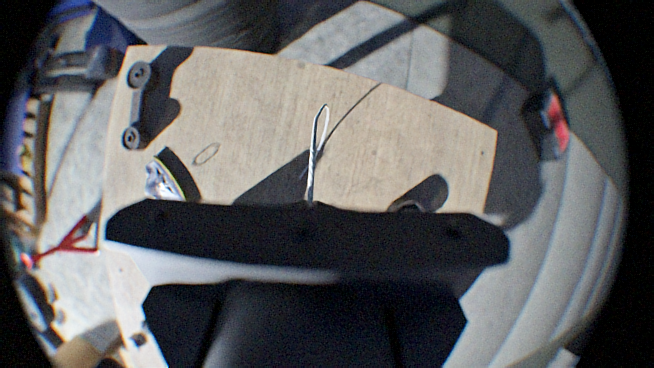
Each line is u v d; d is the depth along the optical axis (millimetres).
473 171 356
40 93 759
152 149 293
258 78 298
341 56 1060
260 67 296
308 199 114
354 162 329
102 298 1086
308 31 1022
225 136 304
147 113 284
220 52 285
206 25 503
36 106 726
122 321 324
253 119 306
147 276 57
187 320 52
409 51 1090
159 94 282
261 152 313
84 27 806
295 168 321
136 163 292
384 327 51
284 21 1001
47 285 1002
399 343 50
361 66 1078
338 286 52
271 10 702
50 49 732
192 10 435
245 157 312
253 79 297
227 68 290
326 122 296
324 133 309
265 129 309
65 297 1041
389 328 59
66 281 1029
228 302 54
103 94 925
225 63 289
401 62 1095
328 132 319
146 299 55
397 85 1111
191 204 52
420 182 346
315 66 304
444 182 351
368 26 1048
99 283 1070
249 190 319
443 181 351
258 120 307
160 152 295
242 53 289
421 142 337
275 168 318
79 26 793
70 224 992
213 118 299
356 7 1024
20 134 716
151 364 346
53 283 1011
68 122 903
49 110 851
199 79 288
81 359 893
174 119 291
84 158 959
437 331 51
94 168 979
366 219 50
